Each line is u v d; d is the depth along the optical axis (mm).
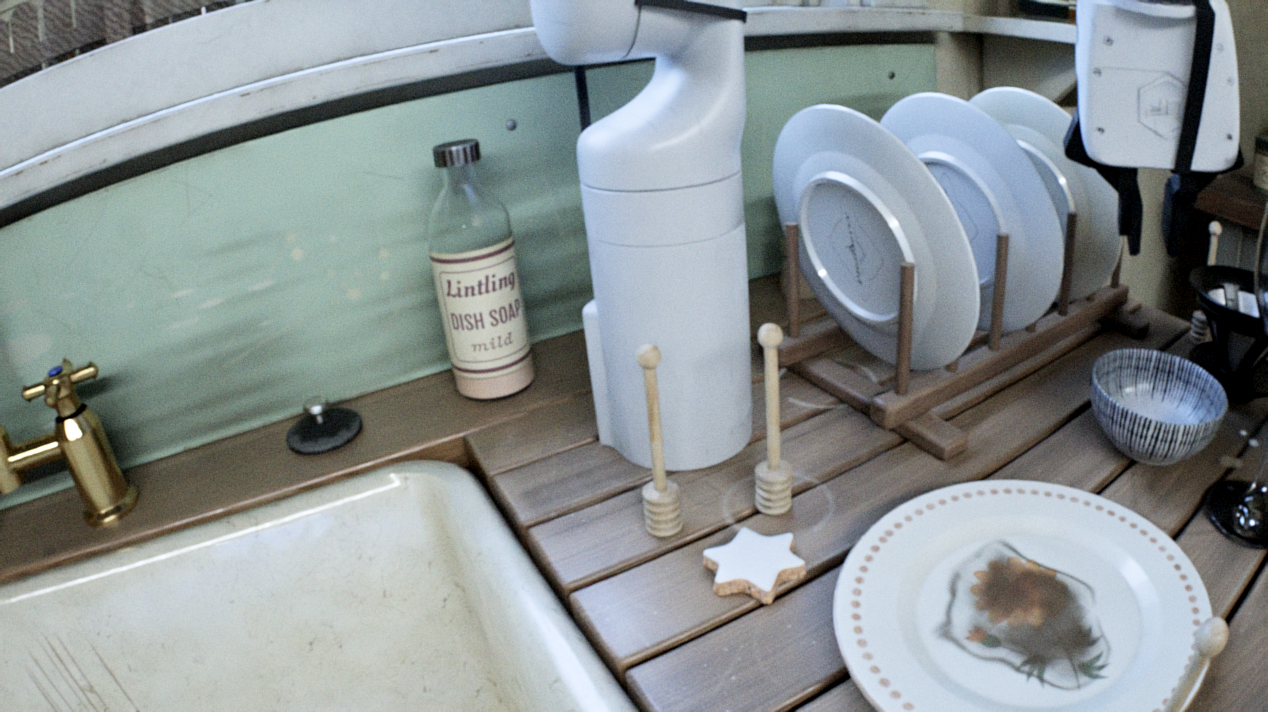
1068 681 259
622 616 354
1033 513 357
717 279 417
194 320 509
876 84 731
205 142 484
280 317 542
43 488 477
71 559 413
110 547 427
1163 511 350
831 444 470
